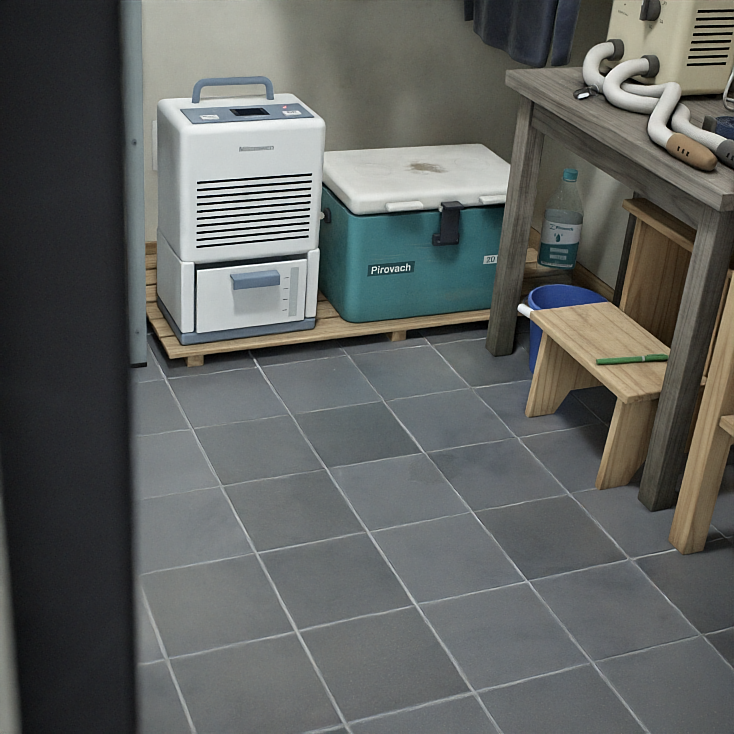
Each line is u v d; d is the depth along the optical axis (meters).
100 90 0.206
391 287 2.637
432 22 2.906
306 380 2.497
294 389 2.460
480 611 1.893
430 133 3.049
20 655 0.256
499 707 1.713
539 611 1.904
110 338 0.229
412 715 1.686
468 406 2.454
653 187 2.057
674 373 2.053
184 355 2.481
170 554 1.959
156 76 2.707
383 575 1.954
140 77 2.203
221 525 2.038
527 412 2.435
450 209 2.554
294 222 2.466
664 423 2.097
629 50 2.353
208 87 2.766
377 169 2.644
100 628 0.261
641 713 1.725
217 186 2.359
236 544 1.995
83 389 0.232
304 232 2.487
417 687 1.735
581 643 1.846
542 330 2.509
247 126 2.330
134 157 2.270
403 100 2.975
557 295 2.611
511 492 2.192
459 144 2.851
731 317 1.868
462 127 3.077
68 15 0.198
